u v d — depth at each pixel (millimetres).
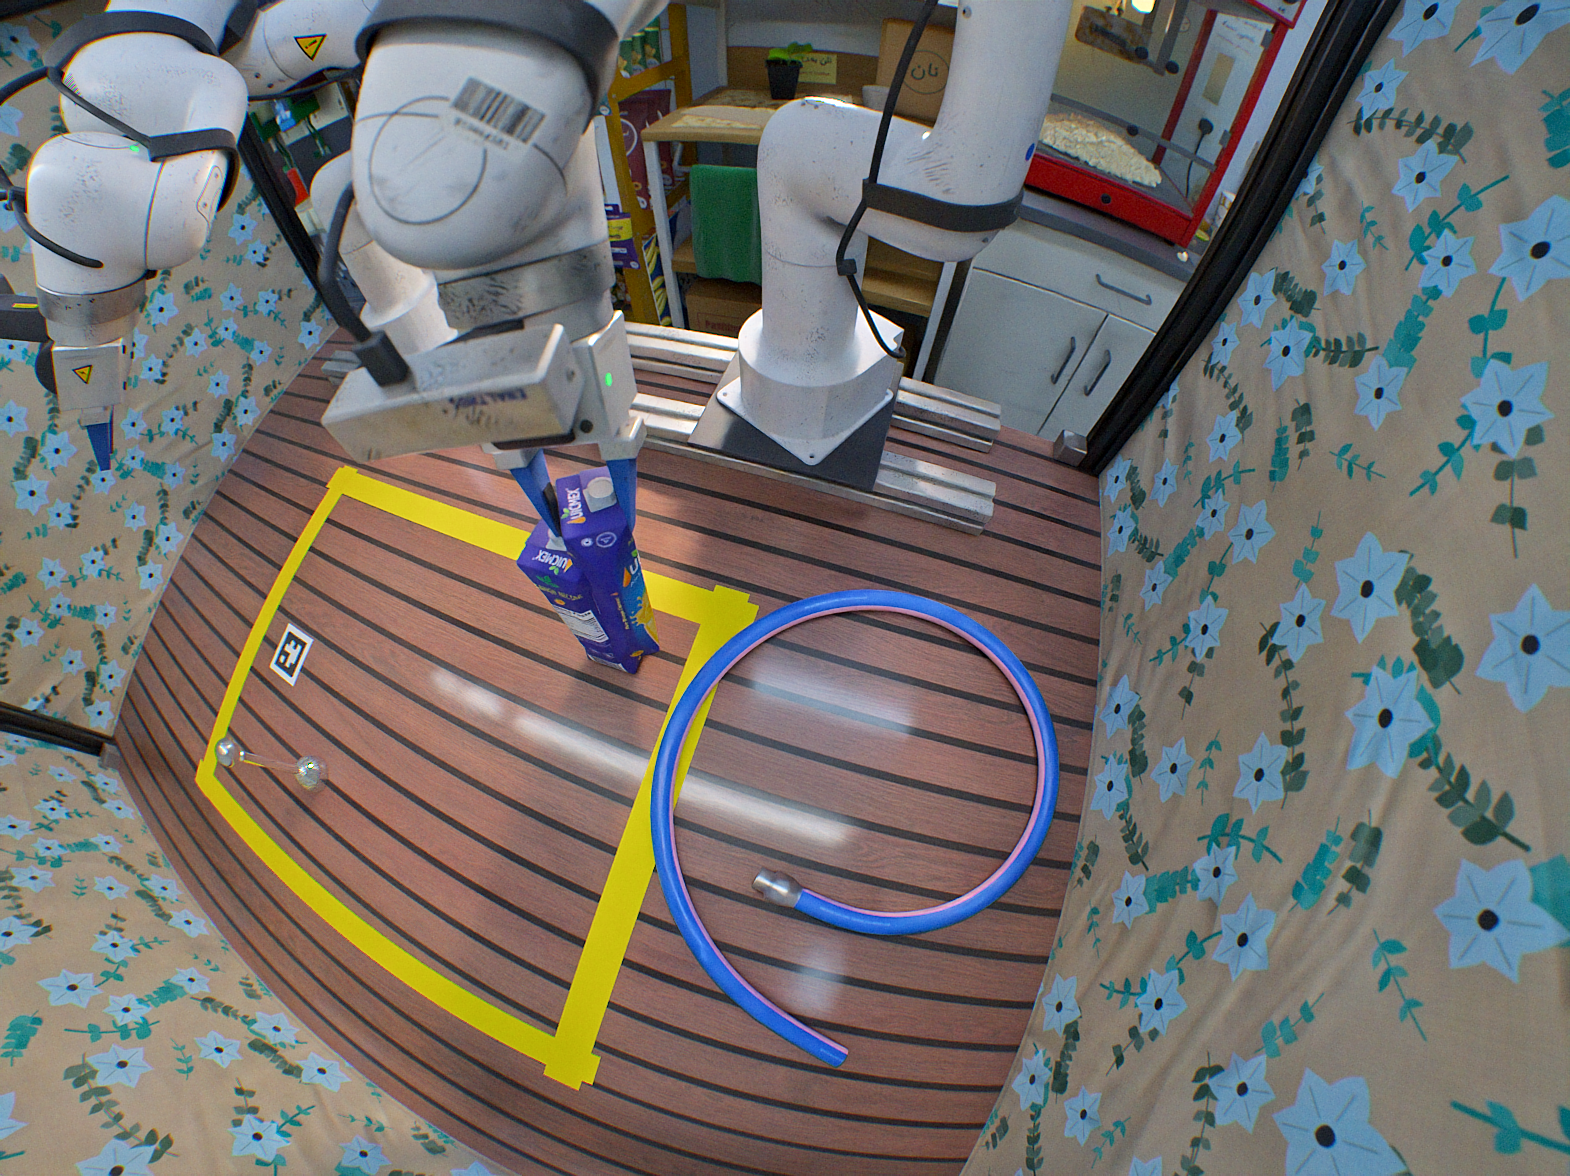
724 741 396
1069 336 973
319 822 336
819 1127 248
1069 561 471
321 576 452
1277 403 233
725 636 435
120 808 252
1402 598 120
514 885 335
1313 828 138
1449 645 88
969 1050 278
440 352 134
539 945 314
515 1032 275
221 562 457
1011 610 448
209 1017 145
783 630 438
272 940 267
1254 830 179
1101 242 752
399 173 90
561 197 133
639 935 324
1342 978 79
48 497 205
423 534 477
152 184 89
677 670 421
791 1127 249
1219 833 205
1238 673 237
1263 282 241
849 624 441
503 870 340
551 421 139
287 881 302
